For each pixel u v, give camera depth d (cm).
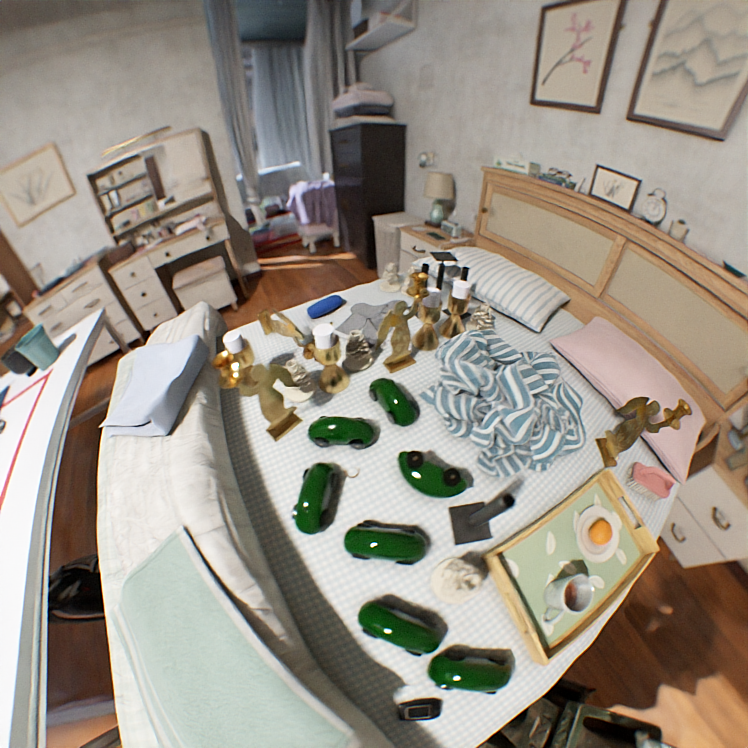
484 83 82.6
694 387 55.5
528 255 111.7
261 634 26.4
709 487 42.7
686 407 30.7
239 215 190.4
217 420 59.1
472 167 128.4
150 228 152.9
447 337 87.0
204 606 27.1
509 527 46.9
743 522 29.3
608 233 70.3
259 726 14.7
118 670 18.4
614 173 59.3
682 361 59.7
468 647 31.3
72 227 108.6
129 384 60.4
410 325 92.3
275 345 88.2
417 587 40.7
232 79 112.2
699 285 45.0
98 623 50.4
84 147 78.4
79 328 77.7
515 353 71.4
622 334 71.5
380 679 28.3
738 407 38.6
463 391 63.2
